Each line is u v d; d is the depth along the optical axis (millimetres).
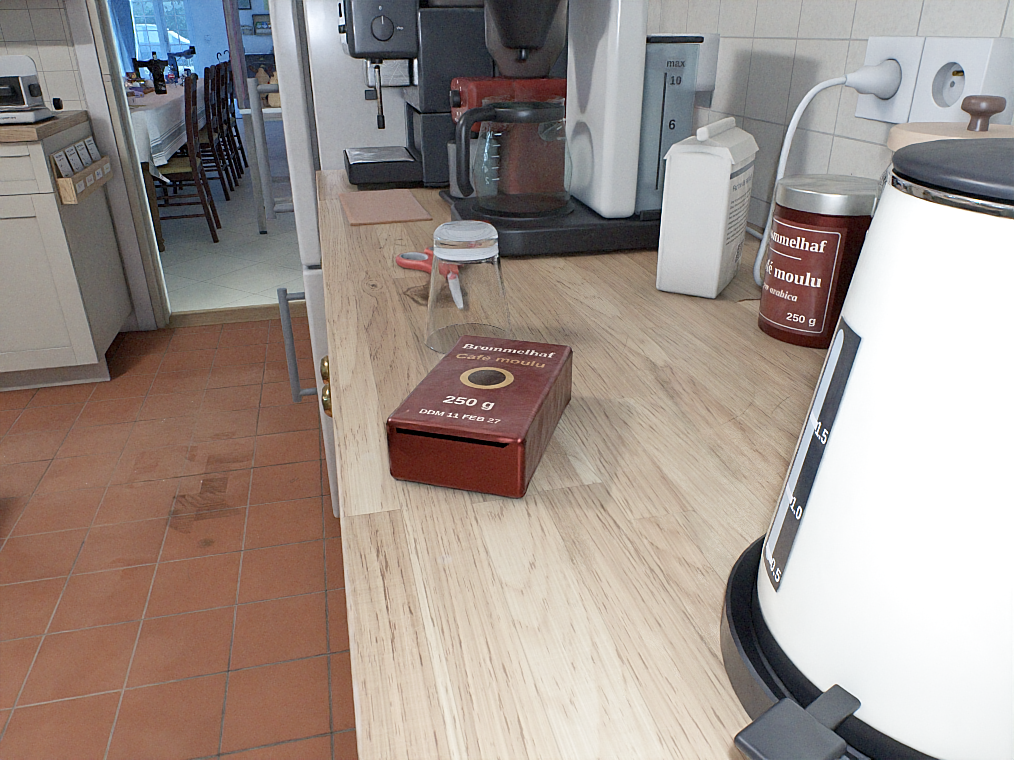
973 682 235
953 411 220
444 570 389
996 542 220
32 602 1679
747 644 314
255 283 3806
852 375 255
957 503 225
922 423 229
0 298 2488
